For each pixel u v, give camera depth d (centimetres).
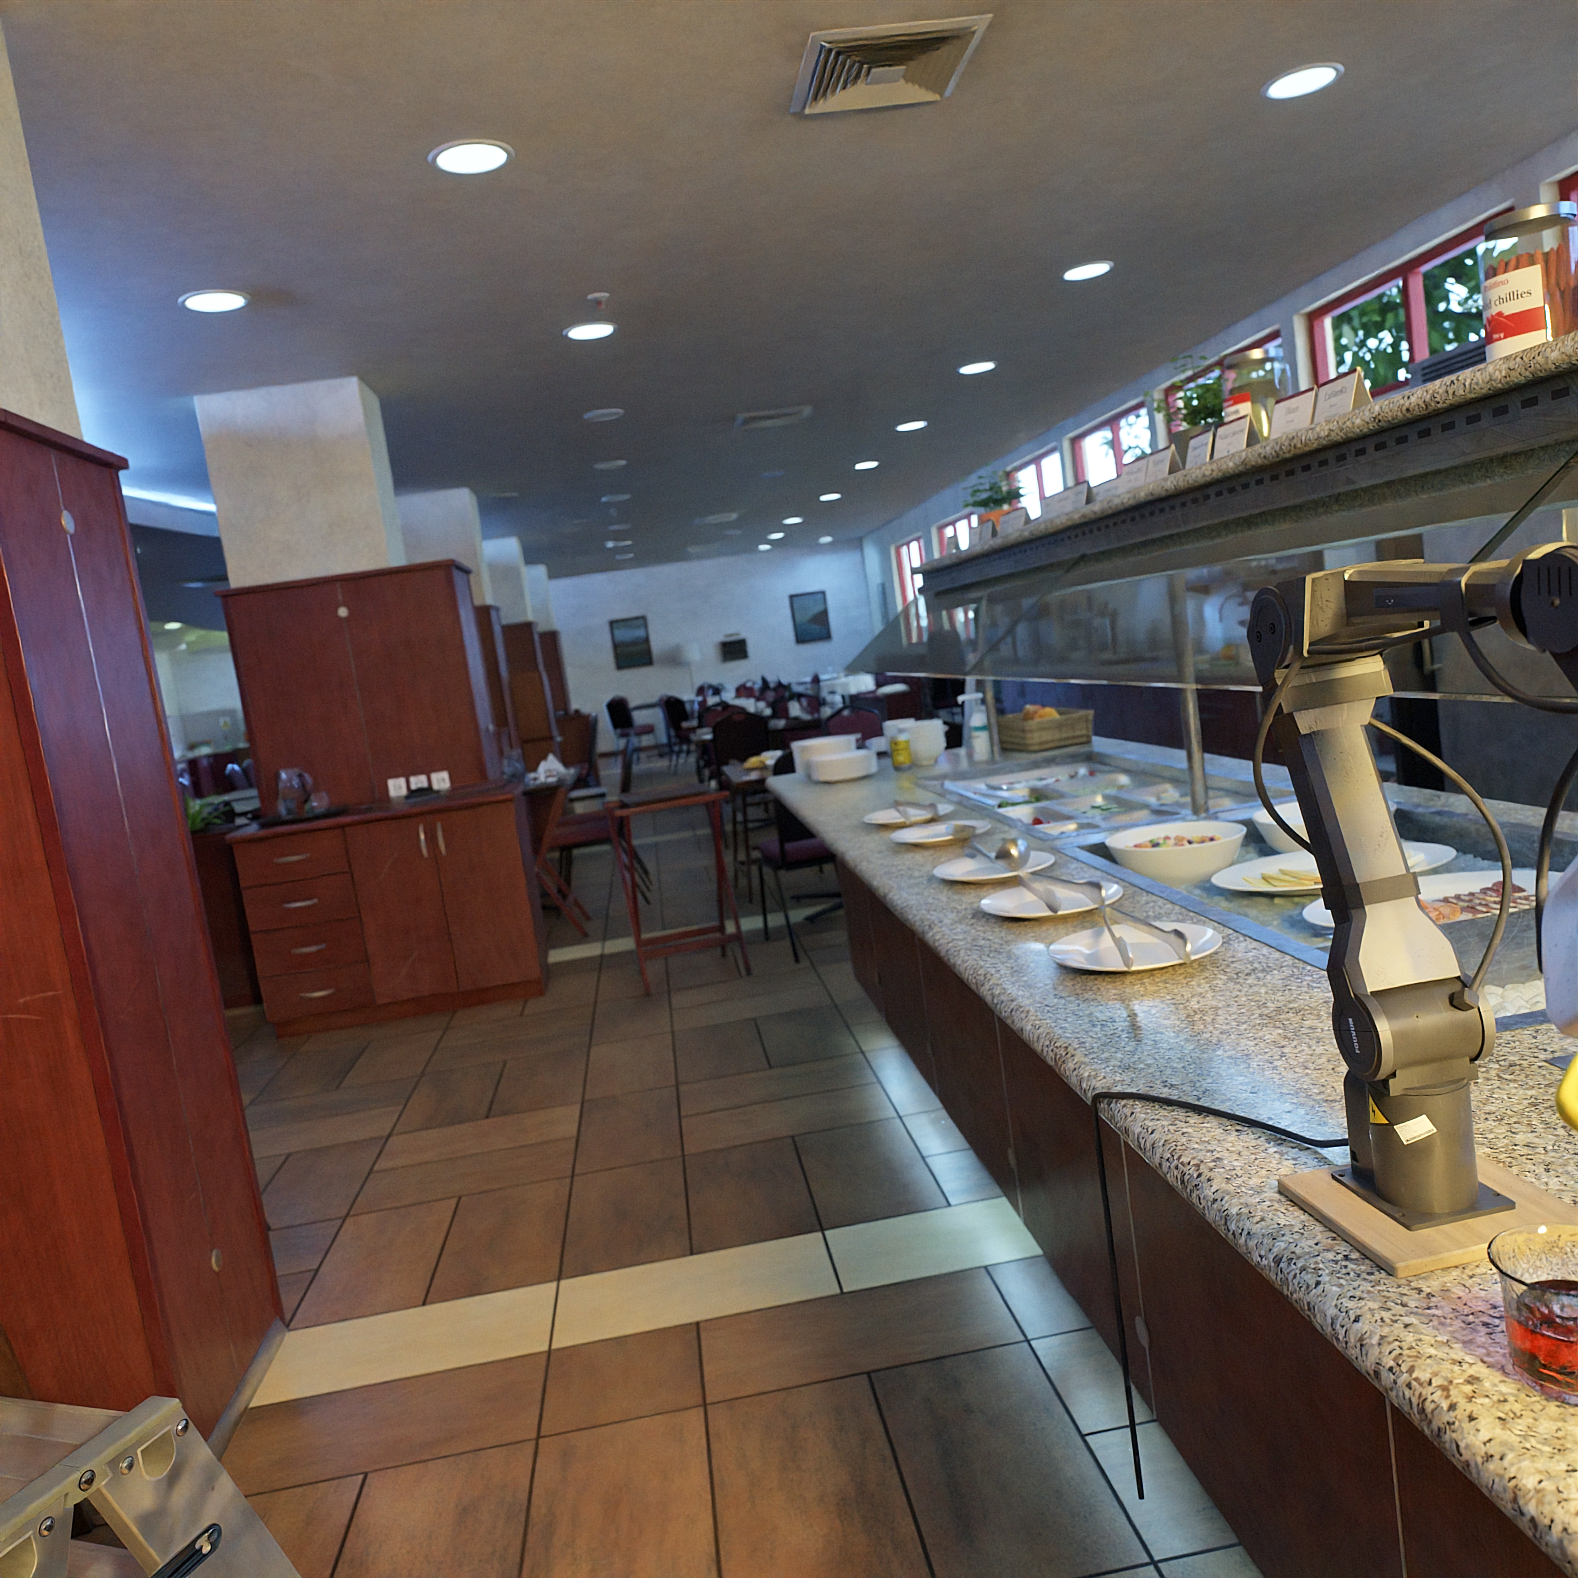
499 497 1010.8
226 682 2365.5
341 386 576.7
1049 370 811.9
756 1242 300.8
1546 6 361.0
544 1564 202.0
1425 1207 87.2
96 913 231.7
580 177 383.4
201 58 283.6
